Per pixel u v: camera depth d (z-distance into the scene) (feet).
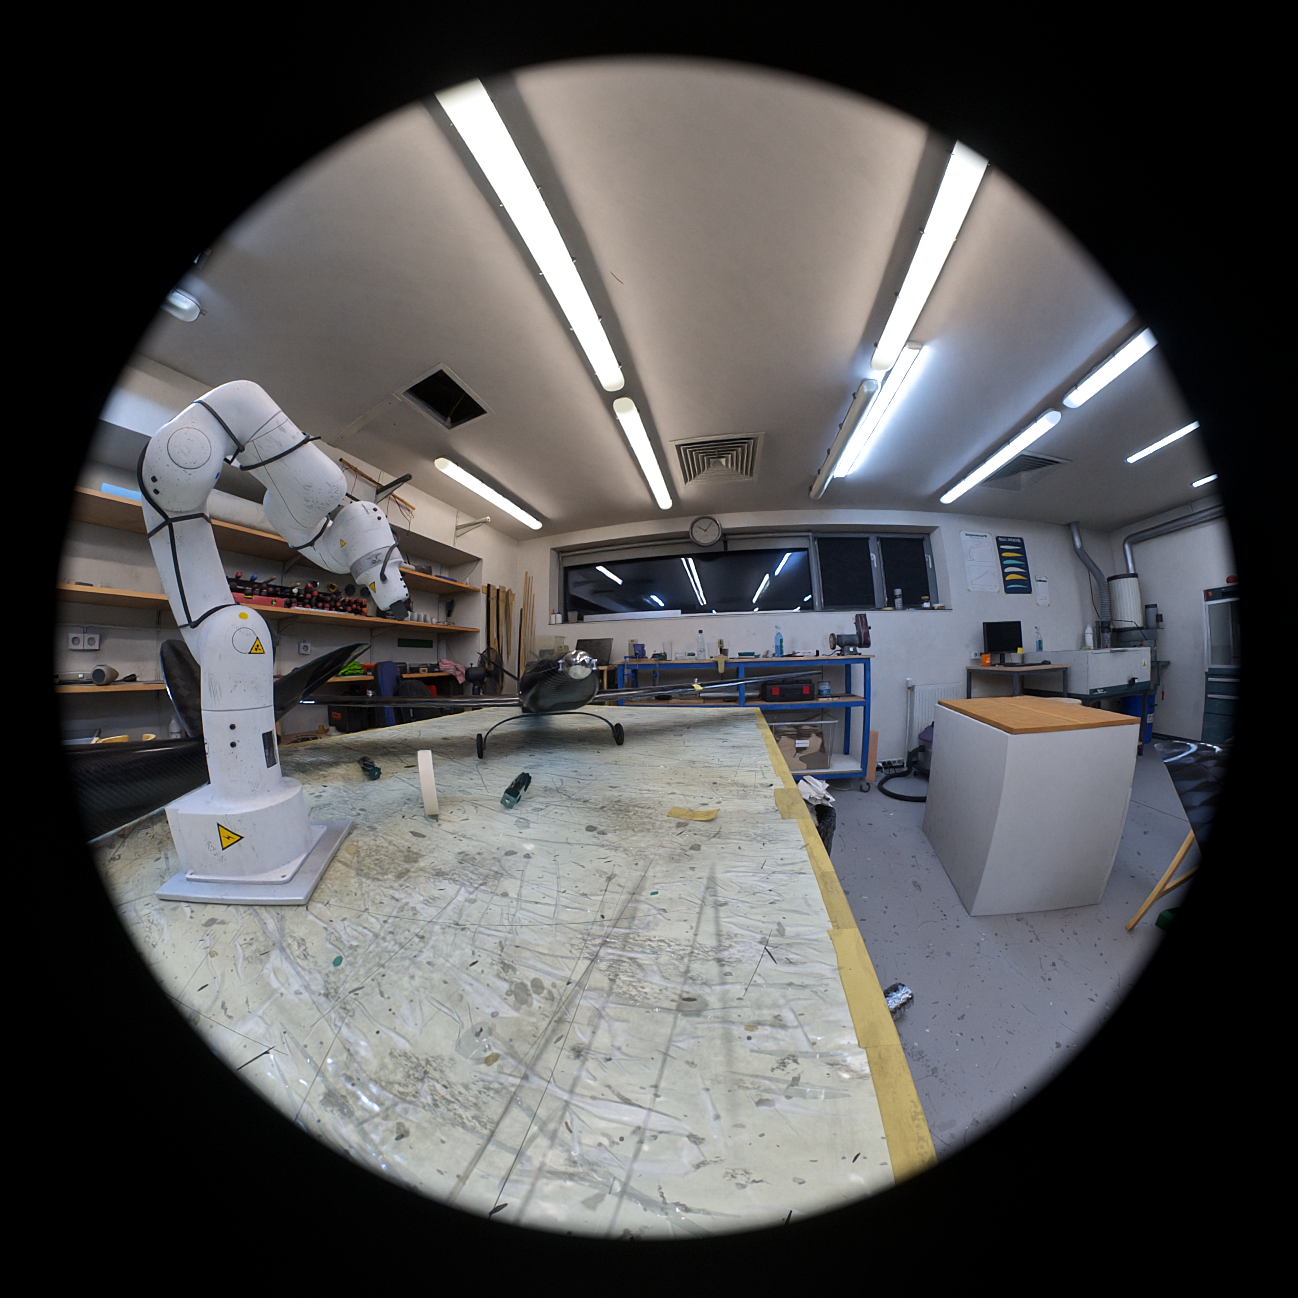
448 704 2.051
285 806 0.651
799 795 1.476
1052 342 1.513
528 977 0.508
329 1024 0.241
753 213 1.501
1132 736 1.401
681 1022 0.409
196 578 0.580
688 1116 0.217
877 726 7.756
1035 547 6.330
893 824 4.830
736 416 4.804
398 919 0.596
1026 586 6.468
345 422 3.607
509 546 10.174
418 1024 0.323
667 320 2.934
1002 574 6.736
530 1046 0.337
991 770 2.562
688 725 3.393
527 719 3.803
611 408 4.634
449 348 2.918
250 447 0.557
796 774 6.884
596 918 0.734
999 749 2.455
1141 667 3.345
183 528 0.494
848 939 0.553
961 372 2.723
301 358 2.133
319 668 1.490
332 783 1.365
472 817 1.285
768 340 3.127
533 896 0.809
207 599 0.628
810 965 0.507
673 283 2.402
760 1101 0.228
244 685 0.603
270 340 1.649
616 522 9.583
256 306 1.166
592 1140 0.176
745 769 1.951
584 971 0.544
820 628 8.259
